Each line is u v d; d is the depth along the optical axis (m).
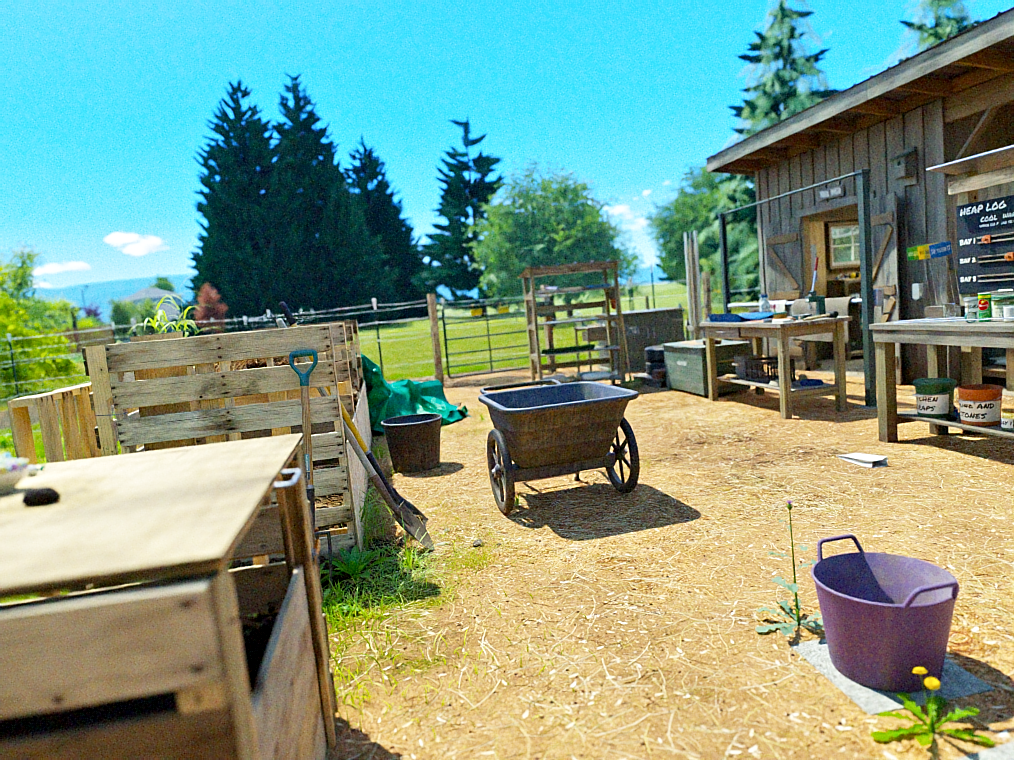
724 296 8.396
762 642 2.241
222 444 1.822
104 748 0.886
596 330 10.606
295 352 3.134
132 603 0.877
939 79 6.204
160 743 0.899
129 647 0.881
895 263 6.925
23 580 0.877
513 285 32.399
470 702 2.056
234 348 3.110
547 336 11.701
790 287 8.883
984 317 4.019
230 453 1.674
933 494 3.547
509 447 3.965
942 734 1.711
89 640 0.871
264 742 1.181
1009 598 2.368
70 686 0.871
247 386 3.136
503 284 32.538
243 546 1.936
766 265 9.536
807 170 8.411
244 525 1.067
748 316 6.914
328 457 3.236
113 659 0.879
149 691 0.891
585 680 2.119
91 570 0.893
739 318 6.555
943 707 1.798
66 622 0.863
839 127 7.486
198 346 3.079
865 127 7.376
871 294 5.941
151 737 0.896
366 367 6.814
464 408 7.711
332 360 3.210
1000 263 4.329
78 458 3.242
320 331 3.177
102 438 3.105
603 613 2.561
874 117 7.229
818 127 7.437
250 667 1.495
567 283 33.533
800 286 8.726
